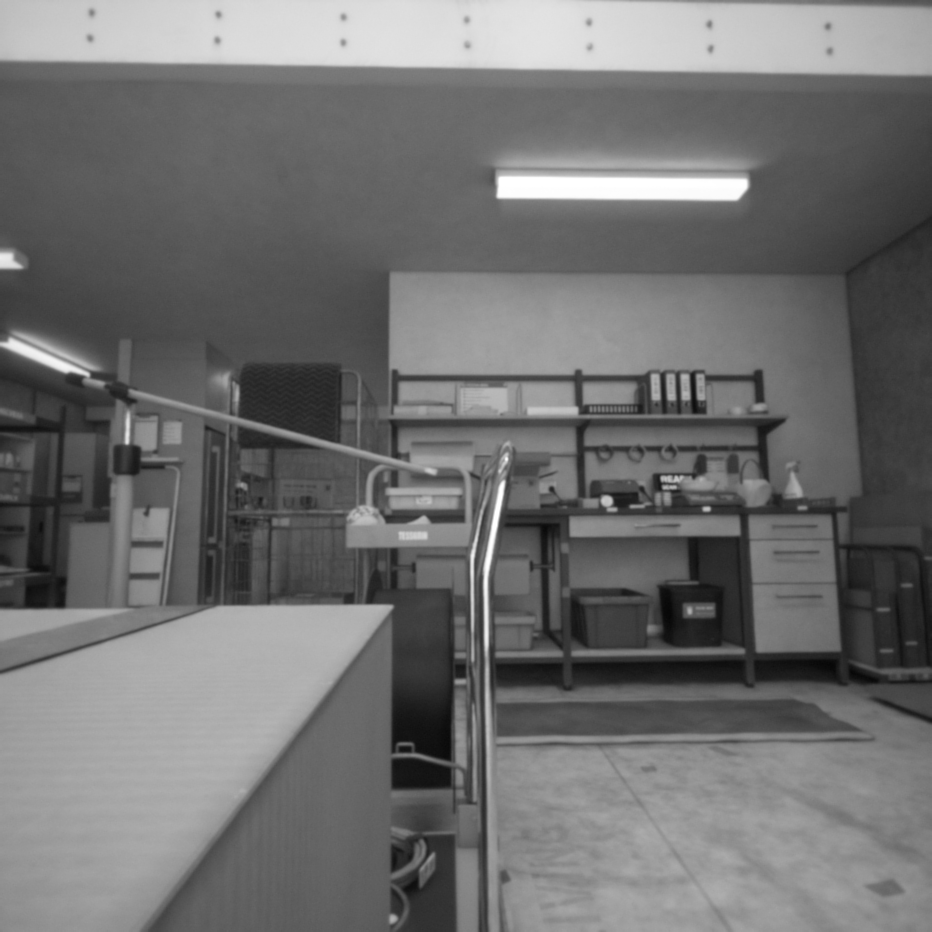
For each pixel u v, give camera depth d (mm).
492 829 743
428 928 936
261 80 2358
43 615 416
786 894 1355
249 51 2281
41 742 155
